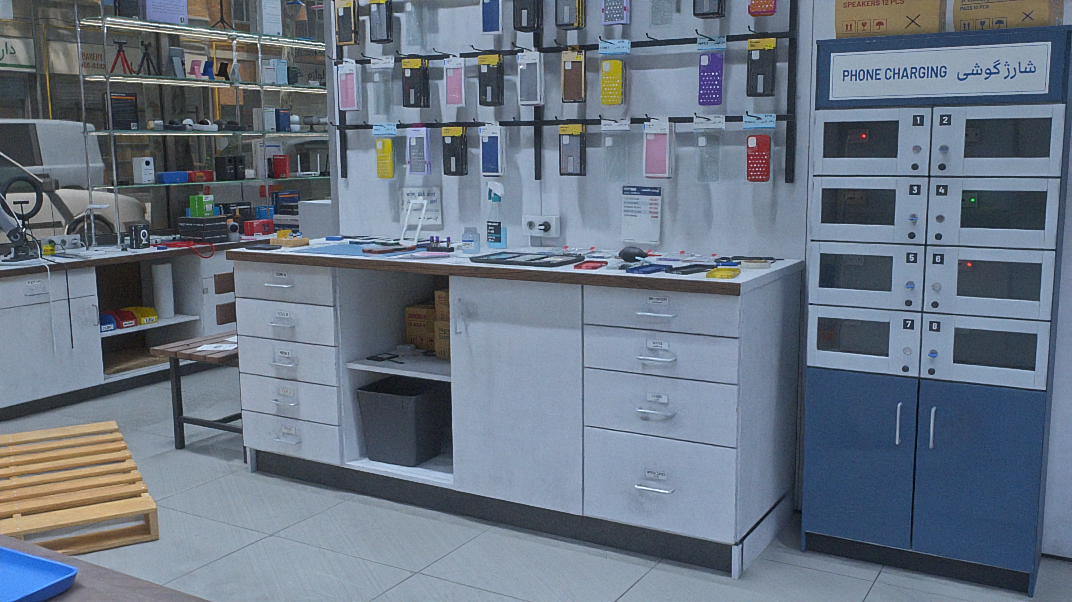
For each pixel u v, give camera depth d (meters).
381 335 3.769
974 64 2.654
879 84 2.782
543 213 3.753
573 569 2.991
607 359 3.010
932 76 2.710
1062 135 2.571
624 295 2.951
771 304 3.013
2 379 4.605
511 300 3.156
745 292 2.796
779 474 3.213
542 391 3.143
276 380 3.738
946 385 2.800
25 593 0.785
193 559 3.090
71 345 4.898
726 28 3.302
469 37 3.813
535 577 2.938
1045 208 2.849
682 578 2.922
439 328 3.628
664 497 2.975
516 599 2.797
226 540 3.237
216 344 4.153
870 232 2.848
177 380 4.179
